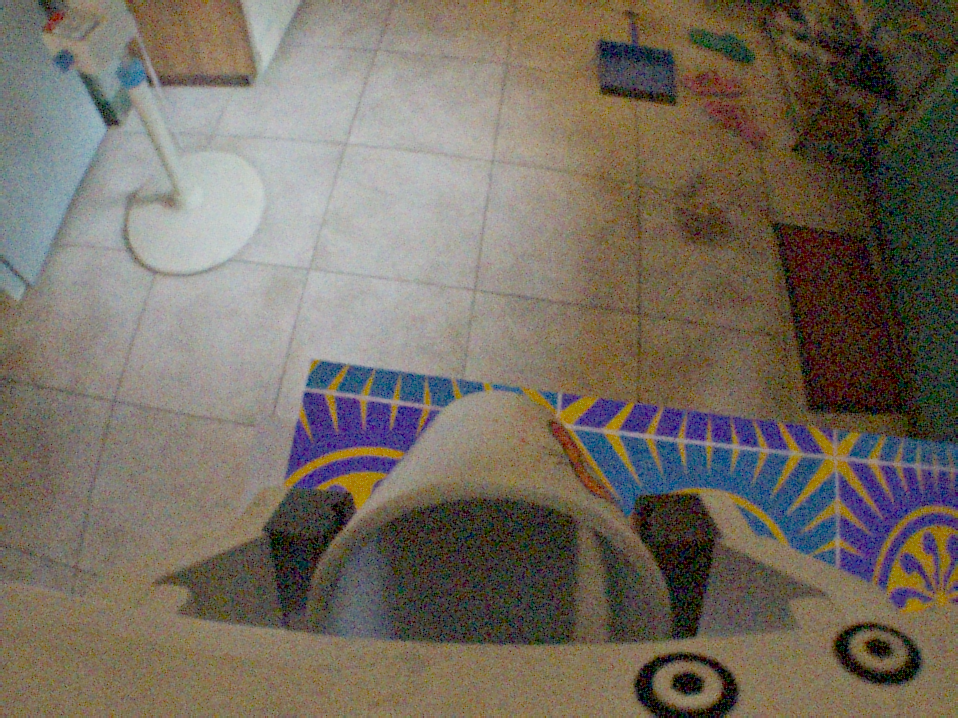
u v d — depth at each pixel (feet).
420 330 4.769
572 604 0.321
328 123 5.479
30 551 3.834
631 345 4.866
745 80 6.243
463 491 0.219
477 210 5.222
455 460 0.246
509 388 1.571
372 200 5.182
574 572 0.339
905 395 4.916
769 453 1.560
